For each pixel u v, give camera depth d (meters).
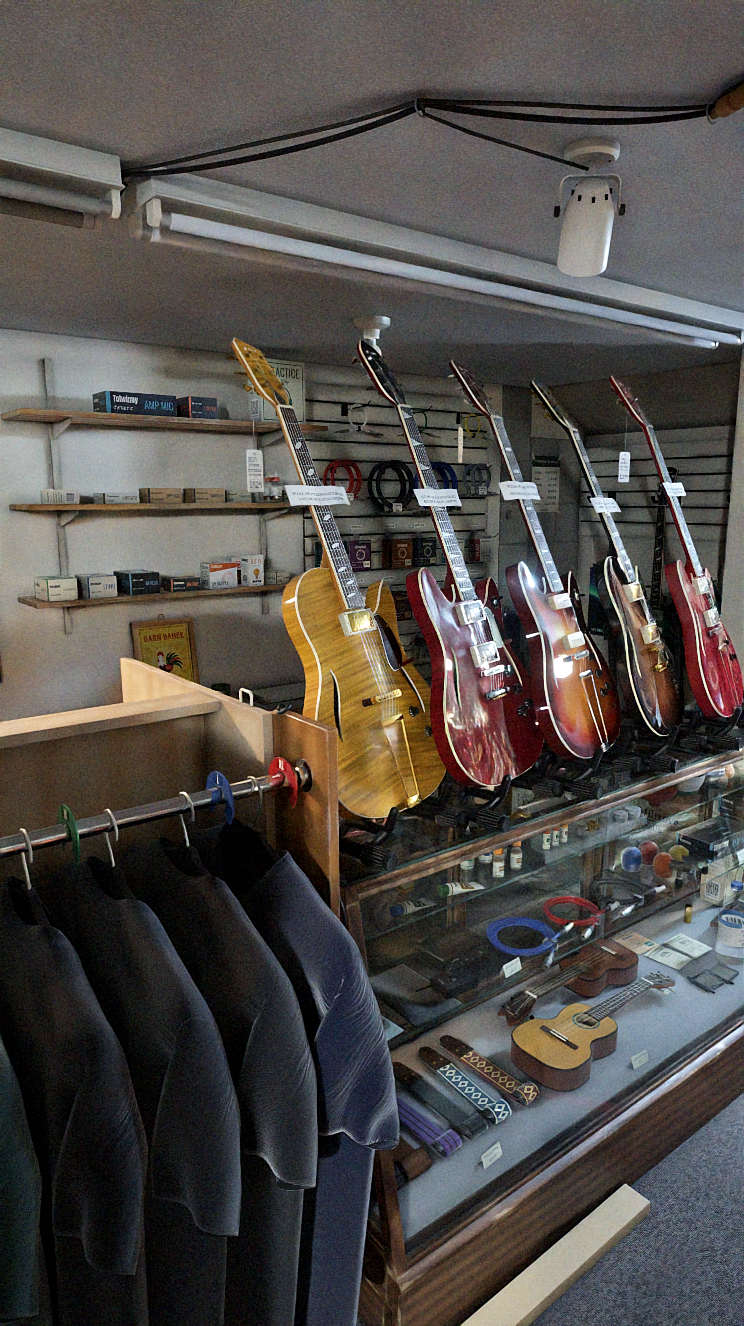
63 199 1.249
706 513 3.806
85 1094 0.838
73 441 2.753
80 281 2.020
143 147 1.252
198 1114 0.897
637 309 2.129
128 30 0.938
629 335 2.722
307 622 1.575
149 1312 1.031
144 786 1.375
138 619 2.991
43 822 1.281
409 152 1.275
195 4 0.889
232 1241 1.076
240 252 1.519
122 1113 0.854
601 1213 1.891
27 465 2.678
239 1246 1.075
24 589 2.734
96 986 1.110
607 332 2.672
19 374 2.620
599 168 1.294
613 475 4.199
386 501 3.438
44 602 2.560
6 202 1.272
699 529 3.844
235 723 1.329
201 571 2.947
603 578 2.117
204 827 1.458
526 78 1.050
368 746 1.602
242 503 2.912
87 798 1.318
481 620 1.859
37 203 1.302
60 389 2.702
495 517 4.012
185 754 1.412
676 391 3.667
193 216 1.416
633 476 4.107
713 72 1.035
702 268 1.926
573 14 0.910
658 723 2.127
